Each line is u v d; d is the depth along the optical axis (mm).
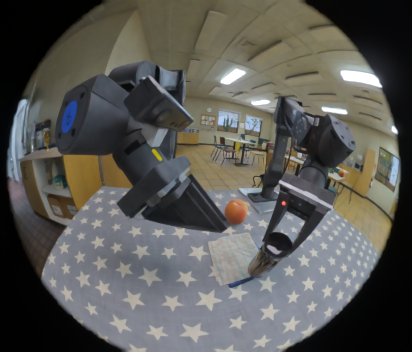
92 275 123
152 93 73
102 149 87
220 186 2342
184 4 485
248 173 3243
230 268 225
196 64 2610
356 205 1411
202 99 6894
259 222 407
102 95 61
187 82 4211
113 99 76
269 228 173
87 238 215
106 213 346
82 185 740
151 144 132
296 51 1079
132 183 130
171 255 260
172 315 108
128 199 106
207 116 7318
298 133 214
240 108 7568
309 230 119
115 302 91
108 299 89
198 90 5474
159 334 54
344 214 1251
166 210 149
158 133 131
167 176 102
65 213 674
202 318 108
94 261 162
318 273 146
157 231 332
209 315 116
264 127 8412
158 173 97
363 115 1081
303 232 126
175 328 77
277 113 383
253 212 467
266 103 5772
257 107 7262
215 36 1391
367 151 1462
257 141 8664
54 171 586
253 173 3279
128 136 119
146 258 234
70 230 201
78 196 664
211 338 58
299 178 155
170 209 148
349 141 83
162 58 2292
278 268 214
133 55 1192
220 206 499
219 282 195
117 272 167
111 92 70
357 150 2215
